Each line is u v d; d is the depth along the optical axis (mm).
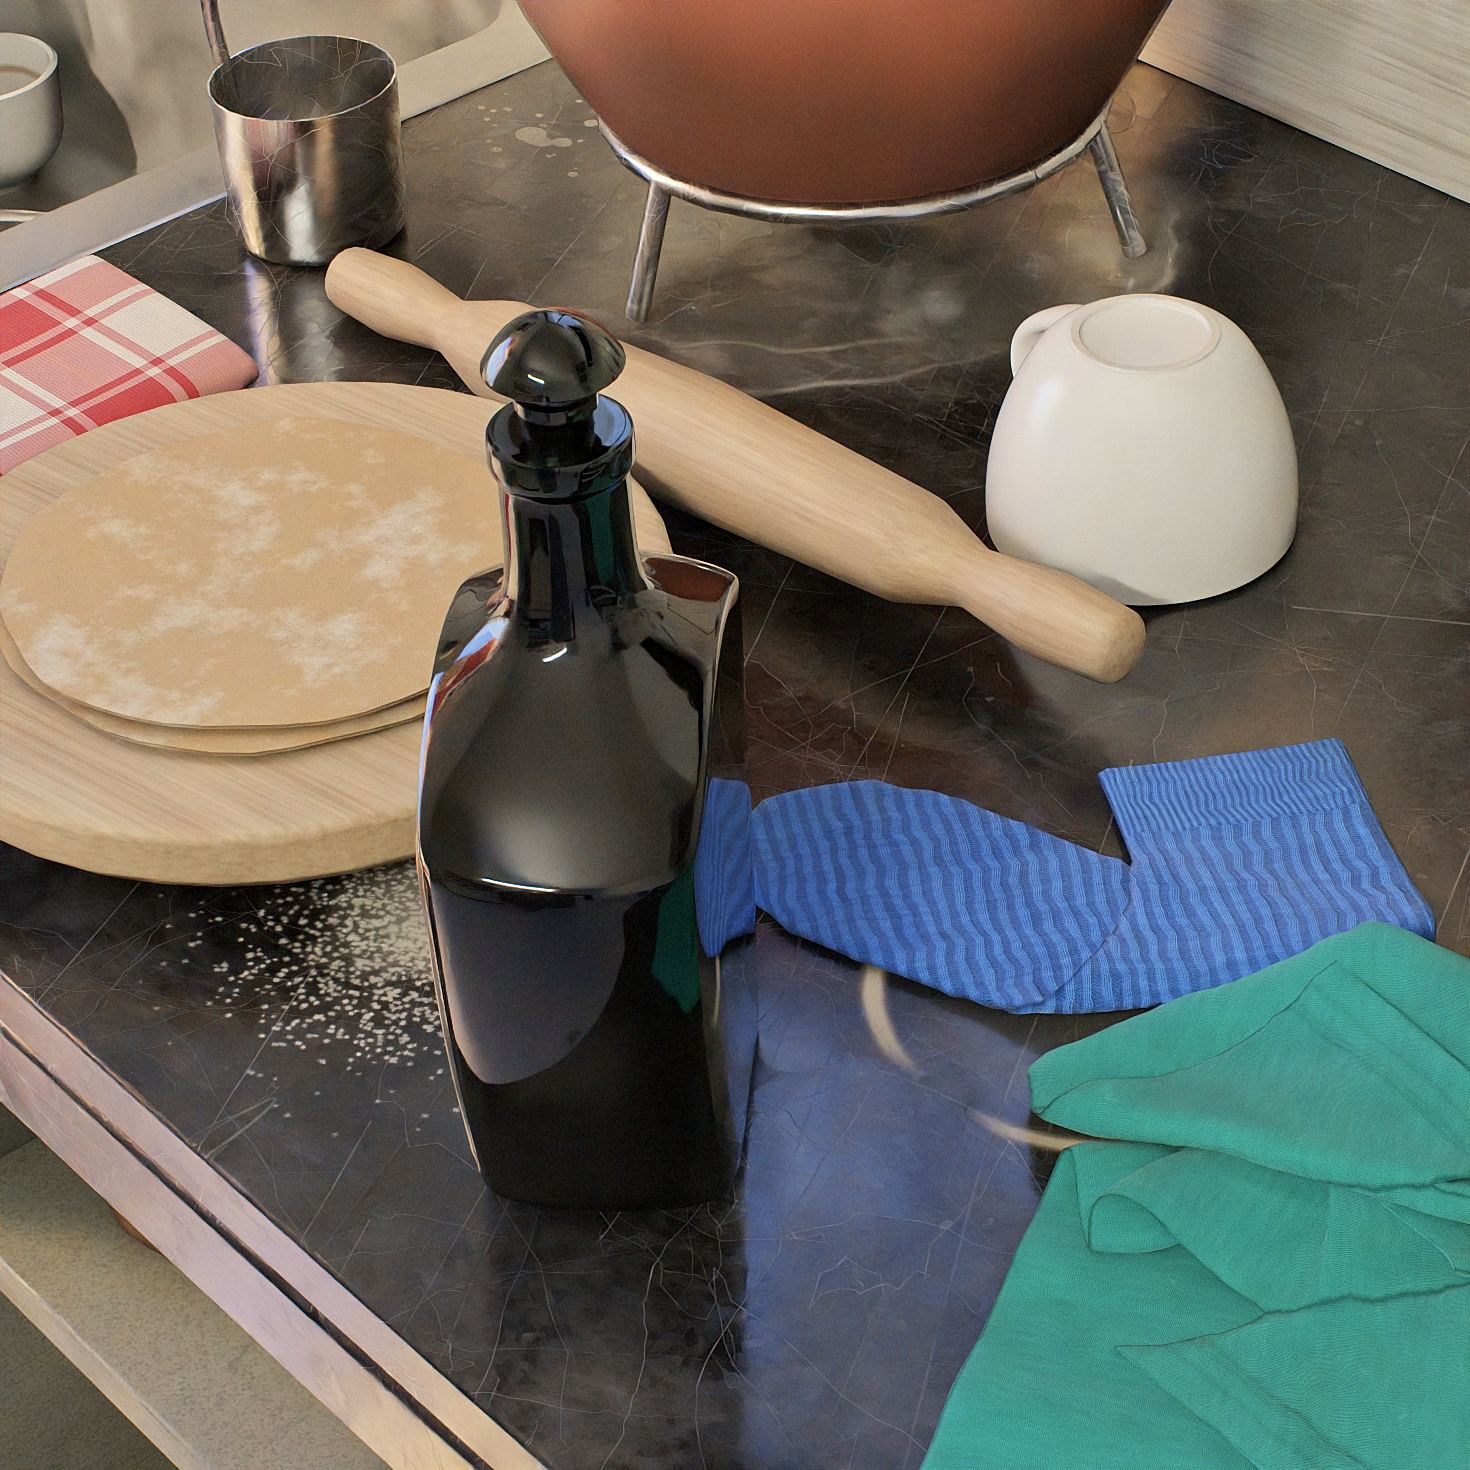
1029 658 1058
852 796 1002
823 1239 873
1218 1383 822
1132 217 1226
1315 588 1079
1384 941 907
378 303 1206
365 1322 869
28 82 1750
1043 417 1066
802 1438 822
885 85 1110
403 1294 865
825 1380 836
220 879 961
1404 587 1077
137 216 1298
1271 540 1078
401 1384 869
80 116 1755
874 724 1036
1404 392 1163
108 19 1693
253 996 955
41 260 1275
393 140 1254
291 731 981
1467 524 1101
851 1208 881
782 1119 907
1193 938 940
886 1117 906
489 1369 844
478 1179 895
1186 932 942
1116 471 1054
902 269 1242
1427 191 1268
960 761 1020
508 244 1270
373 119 1238
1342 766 1001
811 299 1229
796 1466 816
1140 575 1067
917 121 1128
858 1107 909
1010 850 980
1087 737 1026
